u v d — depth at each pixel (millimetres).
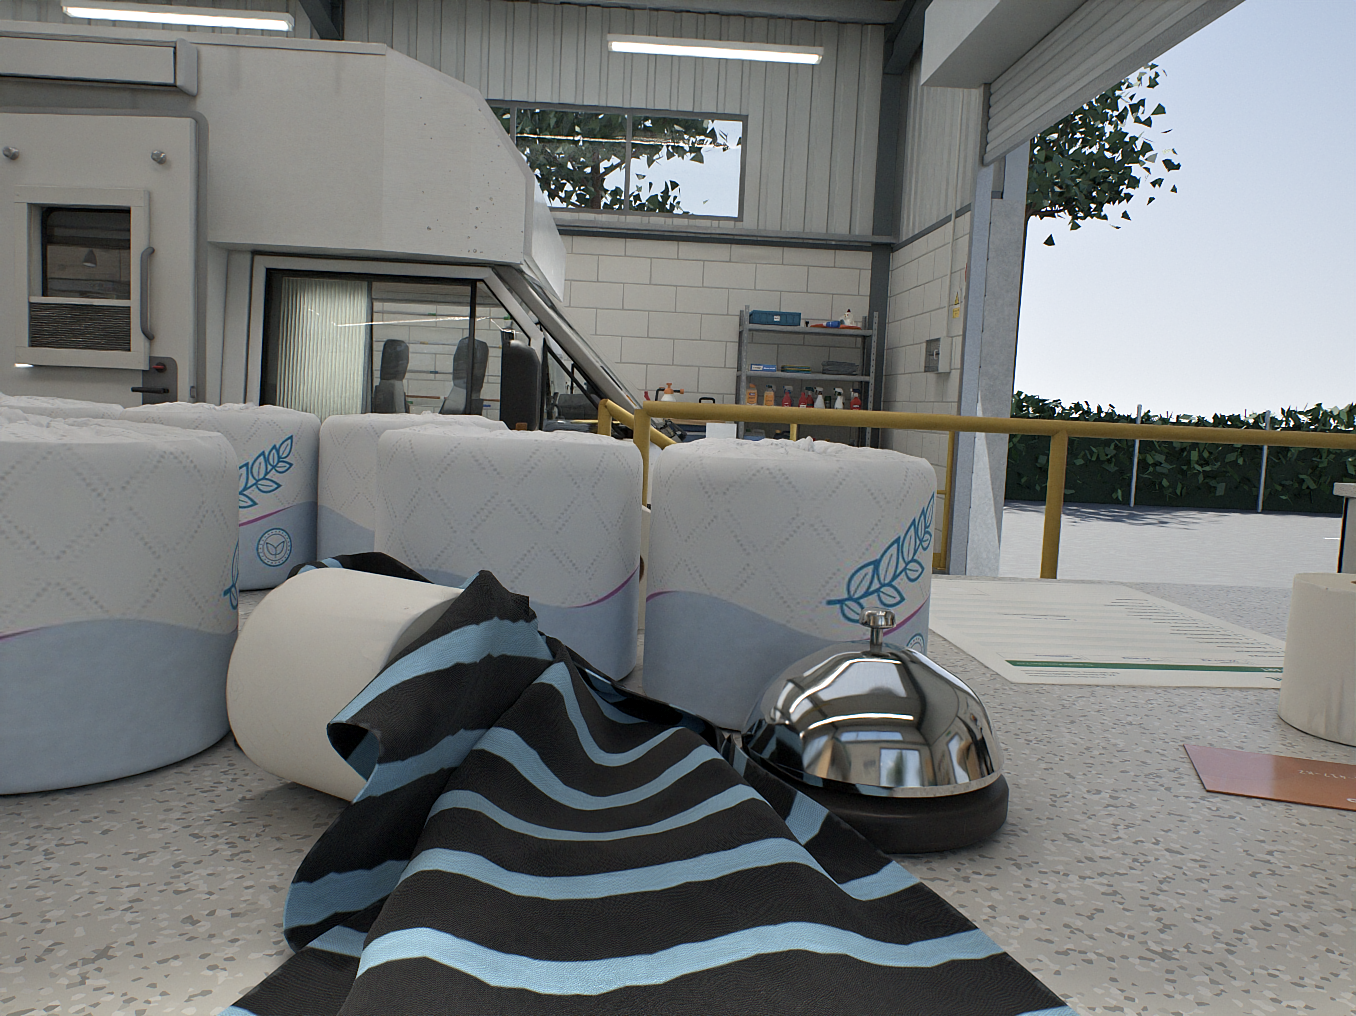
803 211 9341
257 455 632
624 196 9277
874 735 304
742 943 232
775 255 9315
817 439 9480
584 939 234
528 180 3836
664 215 9308
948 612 668
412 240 3702
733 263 9306
